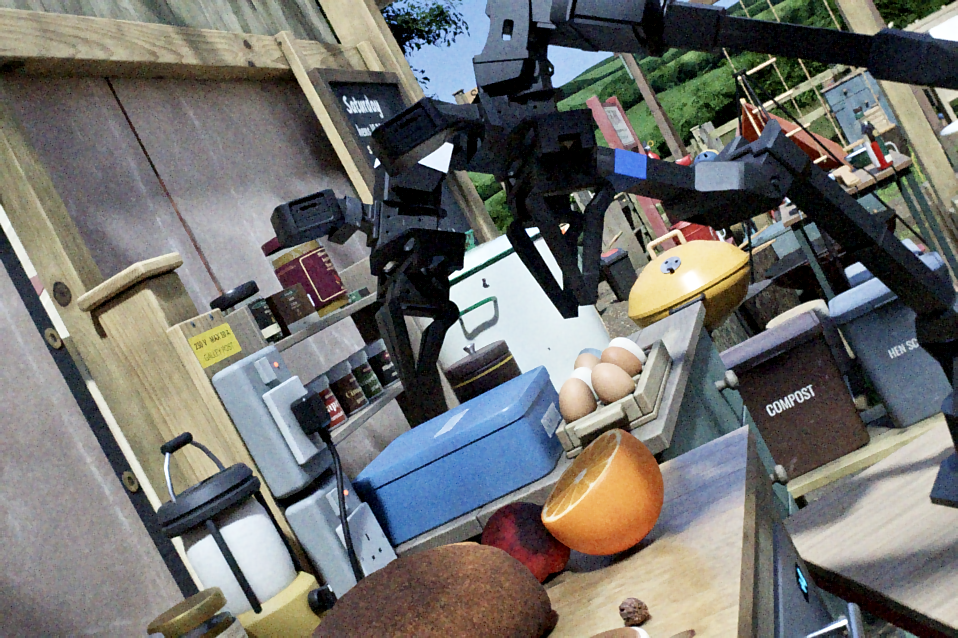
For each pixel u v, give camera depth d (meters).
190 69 1.812
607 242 14.563
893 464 1.314
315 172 2.190
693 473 1.012
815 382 2.298
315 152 2.237
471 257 1.838
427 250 0.821
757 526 0.892
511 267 1.802
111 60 1.564
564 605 0.853
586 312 1.861
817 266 3.860
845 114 12.065
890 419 2.378
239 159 1.917
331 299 1.614
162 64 1.706
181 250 1.609
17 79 1.435
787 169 1.003
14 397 1.168
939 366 2.233
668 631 0.706
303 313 1.541
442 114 0.764
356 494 1.307
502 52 0.766
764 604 0.779
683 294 4.018
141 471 4.852
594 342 1.847
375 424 1.911
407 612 0.785
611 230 14.525
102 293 1.237
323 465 1.269
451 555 0.832
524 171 0.770
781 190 0.993
